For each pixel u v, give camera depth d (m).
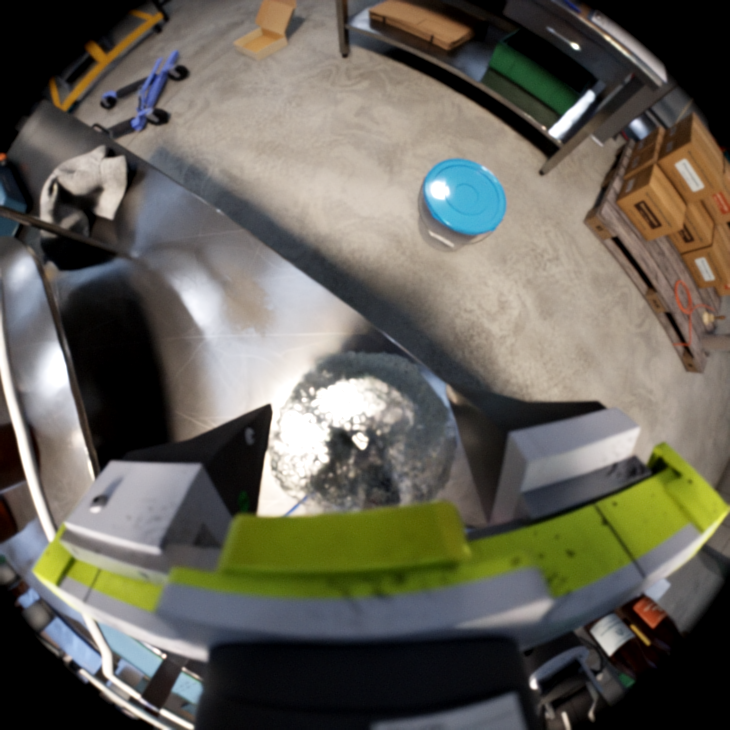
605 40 0.303
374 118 1.079
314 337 0.284
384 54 1.051
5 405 0.159
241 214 1.103
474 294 1.124
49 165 0.264
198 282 0.281
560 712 0.123
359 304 1.125
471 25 0.741
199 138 1.077
